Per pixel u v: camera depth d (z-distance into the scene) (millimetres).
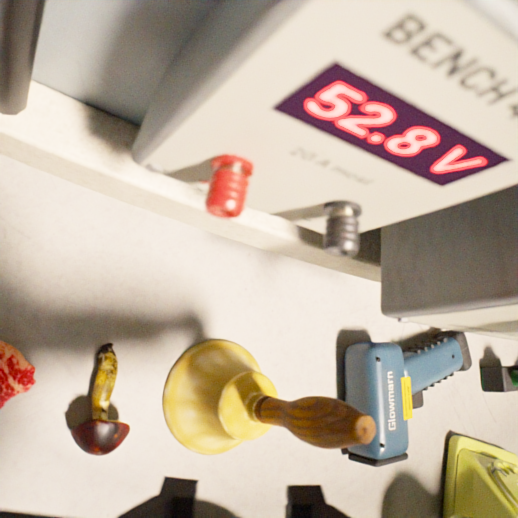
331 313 360
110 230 300
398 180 138
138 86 208
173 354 277
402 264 201
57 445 211
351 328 362
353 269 292
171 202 233
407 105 104
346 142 123
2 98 183
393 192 146
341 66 97
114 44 184
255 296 332
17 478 193
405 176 135
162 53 184
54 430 215
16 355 220
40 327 243
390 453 273
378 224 173
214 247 337
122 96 218
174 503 129
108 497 208
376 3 81
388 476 300
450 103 102
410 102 103
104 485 211
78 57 196
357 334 361
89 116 226
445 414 360
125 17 169
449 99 101
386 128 114
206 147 139
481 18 80
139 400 249
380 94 103
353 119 113
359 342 358
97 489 208
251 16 97
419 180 136
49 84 220
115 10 167
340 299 372
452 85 96
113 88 213
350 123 114
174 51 182
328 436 169
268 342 317
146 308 284
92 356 250
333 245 147
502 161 119
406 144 119
